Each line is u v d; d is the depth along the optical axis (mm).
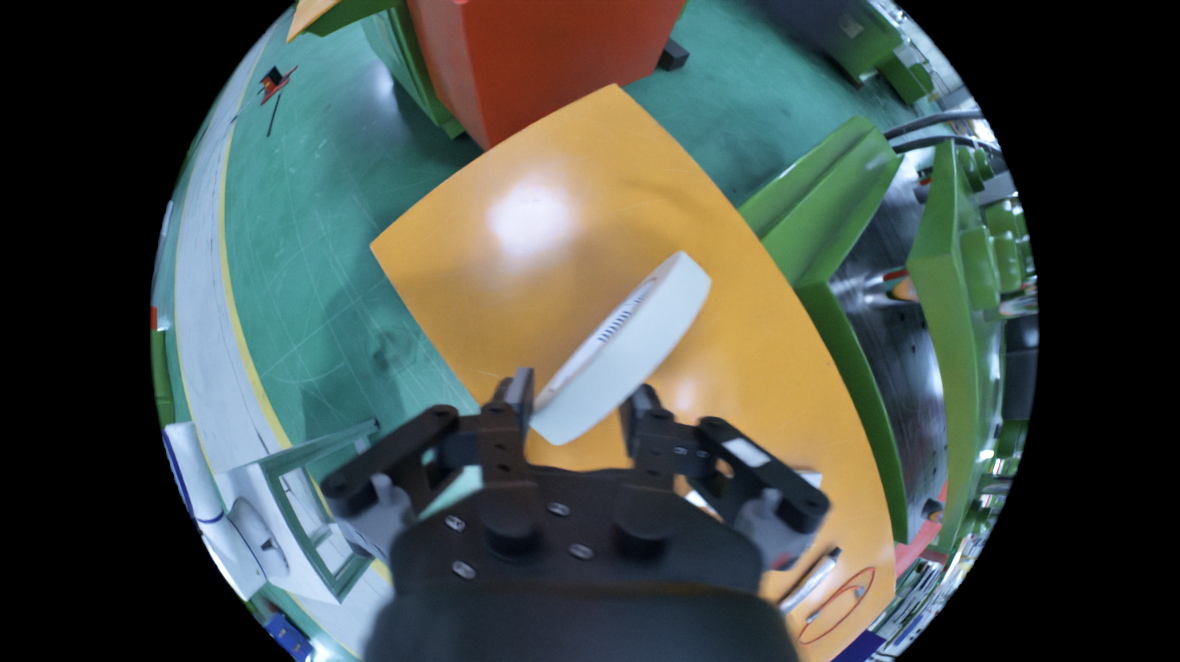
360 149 977
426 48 489
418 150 1010
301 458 505
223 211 824
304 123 931
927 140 325
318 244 943
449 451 107
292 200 924
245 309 867
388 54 637
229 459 778
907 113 1562
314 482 886
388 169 992
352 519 62
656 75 1147
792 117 1235
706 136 1153
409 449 86
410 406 968
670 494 69
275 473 392
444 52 443
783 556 66
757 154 1181
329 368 931
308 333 924
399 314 979
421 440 91
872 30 666
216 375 802
